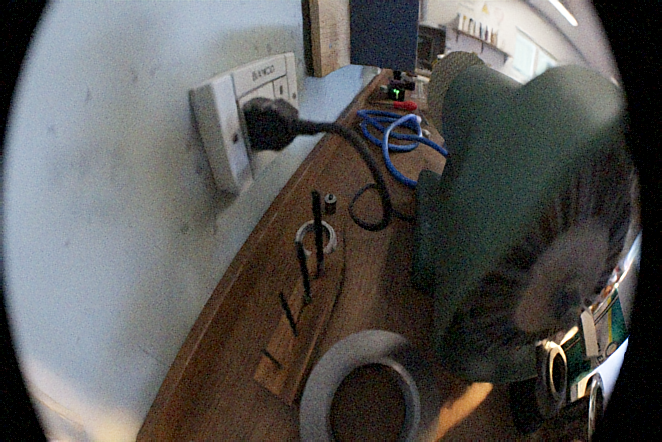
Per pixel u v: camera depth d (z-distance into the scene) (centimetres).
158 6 5.6
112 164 6.4
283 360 14.3
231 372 15.8
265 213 24.3
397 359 13.7
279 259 24.7
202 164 14.1
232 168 13.7
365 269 23.0
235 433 11.8
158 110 8.9
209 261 16.9
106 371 5.3
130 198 8.2
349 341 15.2
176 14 7.2
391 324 18.4
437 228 19.5
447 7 151.5
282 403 14.2
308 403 12.1
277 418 13.2
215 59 12.1
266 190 24.3
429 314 18.3
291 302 17.8
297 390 13.0
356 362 14.1
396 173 33.4
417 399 11.2
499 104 8.1
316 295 18.1
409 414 11.4
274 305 20.7
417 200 25.9
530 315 5.2
